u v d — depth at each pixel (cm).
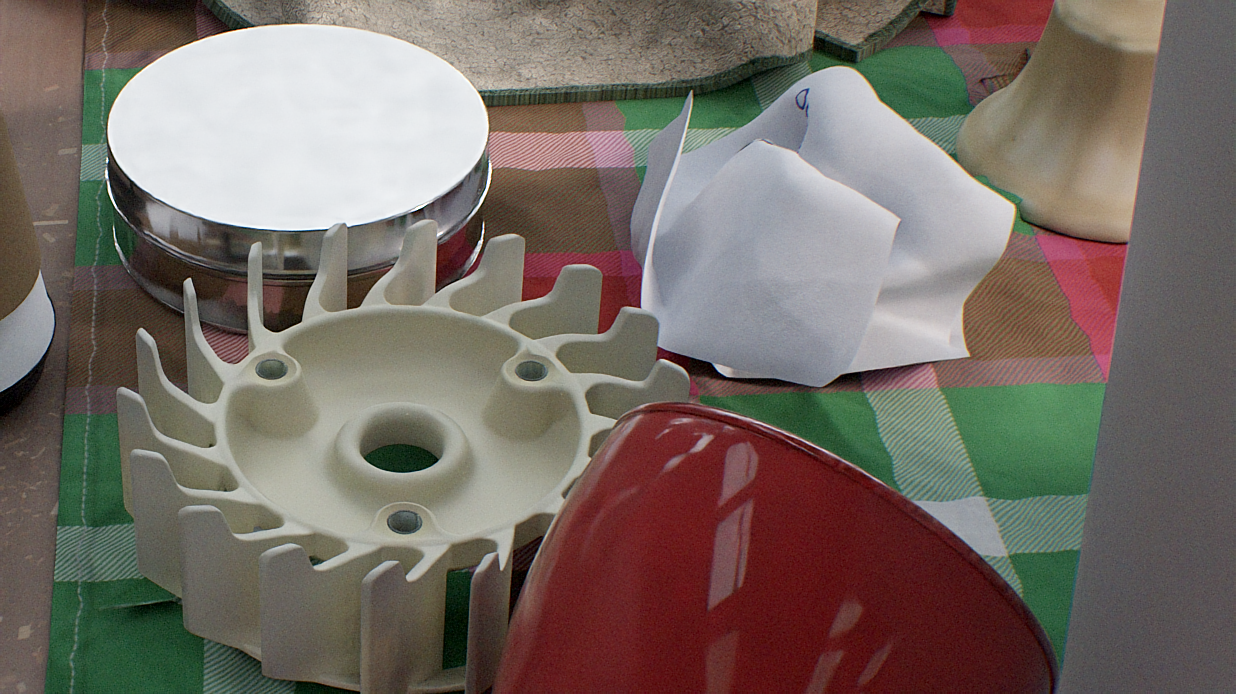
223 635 51.8
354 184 61.8
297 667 50.7
